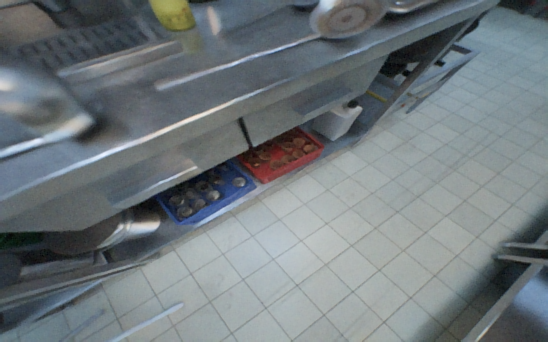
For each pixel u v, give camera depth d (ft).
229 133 1.036
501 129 4.152
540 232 3.102
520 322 2.057
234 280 2.826
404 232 3.128
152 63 0.939
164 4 0.952
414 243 3.045
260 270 2.885
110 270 2.097
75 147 0.694
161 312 2.437
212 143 1.032
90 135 0.721
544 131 4.110
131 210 2.105
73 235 1.782
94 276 1.968
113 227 1.821
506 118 4.304
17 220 0.760
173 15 0.998
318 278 2.825
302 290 2.755
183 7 0.993
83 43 0.908
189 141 0.912
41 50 0.883
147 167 0.911
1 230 0.760
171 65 0.929
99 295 2.755
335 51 0.970
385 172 3.673
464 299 2.682
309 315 2.612
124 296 2.746
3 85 0.453
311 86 1.072
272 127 1.246
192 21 1.074
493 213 3.263
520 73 5.068
